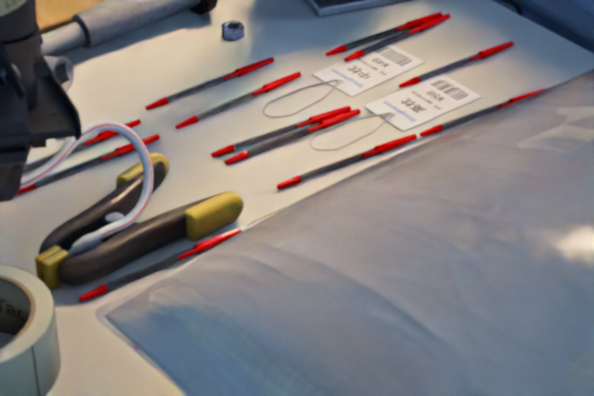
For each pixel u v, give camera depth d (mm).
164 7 1229
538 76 1185
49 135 838
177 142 1094
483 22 1265
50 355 848
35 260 932
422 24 1245
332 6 1269
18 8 830
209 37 1237
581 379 634
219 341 745
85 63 1196
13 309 887
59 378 869
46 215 1012
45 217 1010
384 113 1128
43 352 838
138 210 969
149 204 1024
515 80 1179
